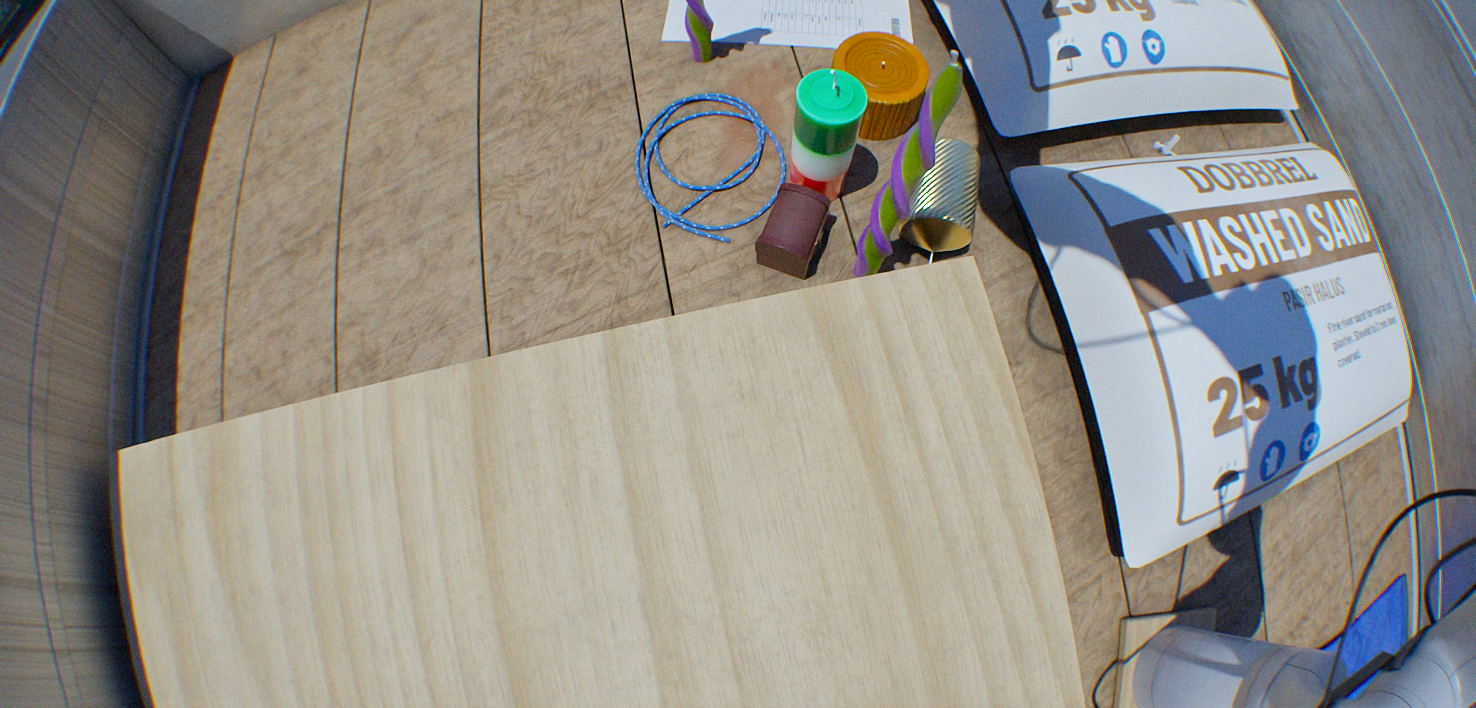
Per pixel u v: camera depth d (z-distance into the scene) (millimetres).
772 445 429
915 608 399
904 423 432
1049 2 497
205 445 426
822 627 396
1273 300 412
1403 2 329
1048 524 411
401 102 605
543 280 547
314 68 628
